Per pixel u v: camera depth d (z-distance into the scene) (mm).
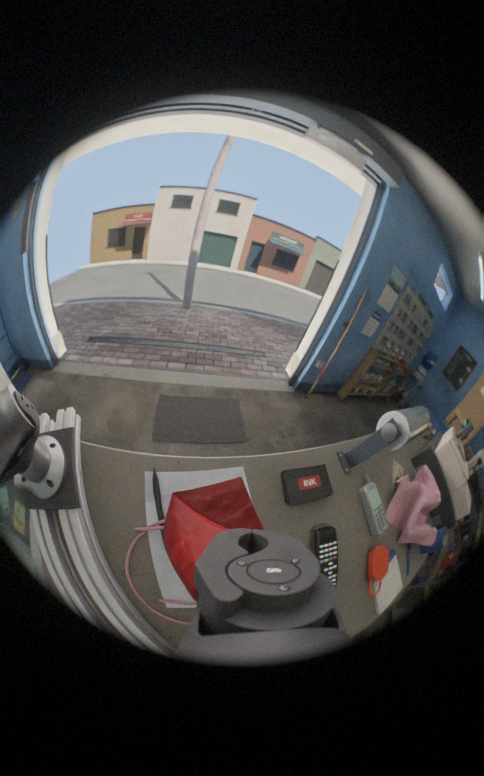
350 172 527
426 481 204
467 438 442
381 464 318
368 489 238
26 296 446
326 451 324
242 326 2821
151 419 1182
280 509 217
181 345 1978
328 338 1433
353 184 720
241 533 91
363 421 1829
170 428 1177
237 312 3282
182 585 89
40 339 796
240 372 1899
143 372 1500
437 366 1731
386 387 2280
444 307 1223
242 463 268
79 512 95
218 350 2096
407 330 1442
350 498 242
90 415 984
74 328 1646
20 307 453
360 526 190
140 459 219
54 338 1032
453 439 200
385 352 1548
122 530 125
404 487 223
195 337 2194
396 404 2492
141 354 1678
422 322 1359
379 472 298
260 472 263
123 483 179
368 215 649
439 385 1673
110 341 1683
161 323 2266
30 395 732
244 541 88
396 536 150
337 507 226
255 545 88
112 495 157
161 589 72
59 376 1061
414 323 1337
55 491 82
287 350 2603
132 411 1170
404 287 1033
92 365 1334
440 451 236
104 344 1612
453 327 1264
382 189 381
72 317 1824
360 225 806
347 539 171
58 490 88
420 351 1848
